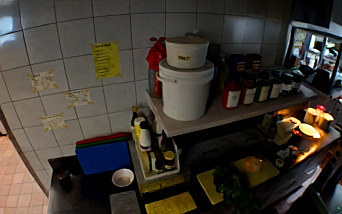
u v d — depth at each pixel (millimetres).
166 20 1017
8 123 945
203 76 786
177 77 779
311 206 1674
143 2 924
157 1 945
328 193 1591
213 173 1170
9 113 922
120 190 1115
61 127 1103
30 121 1003
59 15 802
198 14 1059
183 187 1151
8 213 1528
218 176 1161
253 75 948
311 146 1431
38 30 793
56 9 781
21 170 2161
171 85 815
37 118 1014
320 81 1228
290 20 1312
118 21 931
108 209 987
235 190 1046
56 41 859
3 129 2580
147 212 982
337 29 2402
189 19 1058
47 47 854
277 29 1314
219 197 1055
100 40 947
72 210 948
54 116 1051
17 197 1763
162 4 963
